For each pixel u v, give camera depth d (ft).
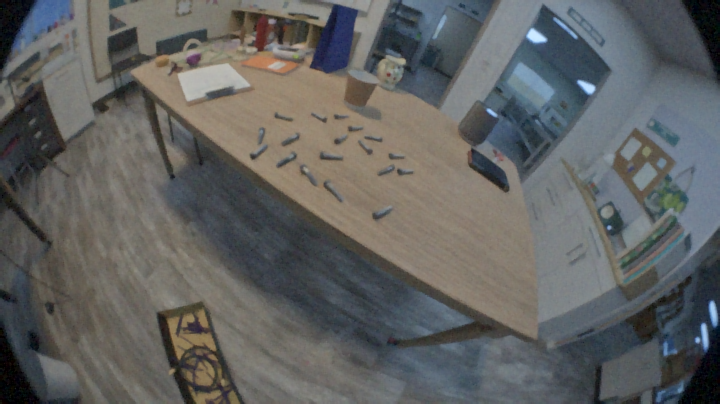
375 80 2.085
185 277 2.556
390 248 1.229
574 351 3.516
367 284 3.605
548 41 9.680
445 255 1.323
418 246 1.302
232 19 6.415
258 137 1.424
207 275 2.741
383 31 14.481
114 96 4.030
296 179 1.330
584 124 4.323
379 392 2.414
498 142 11.850
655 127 1.690
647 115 1.996
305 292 3.178
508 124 18.147
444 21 17.822
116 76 3.439
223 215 3.481
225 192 3.783
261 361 2.266
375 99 2.564
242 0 6.609
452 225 1.528
